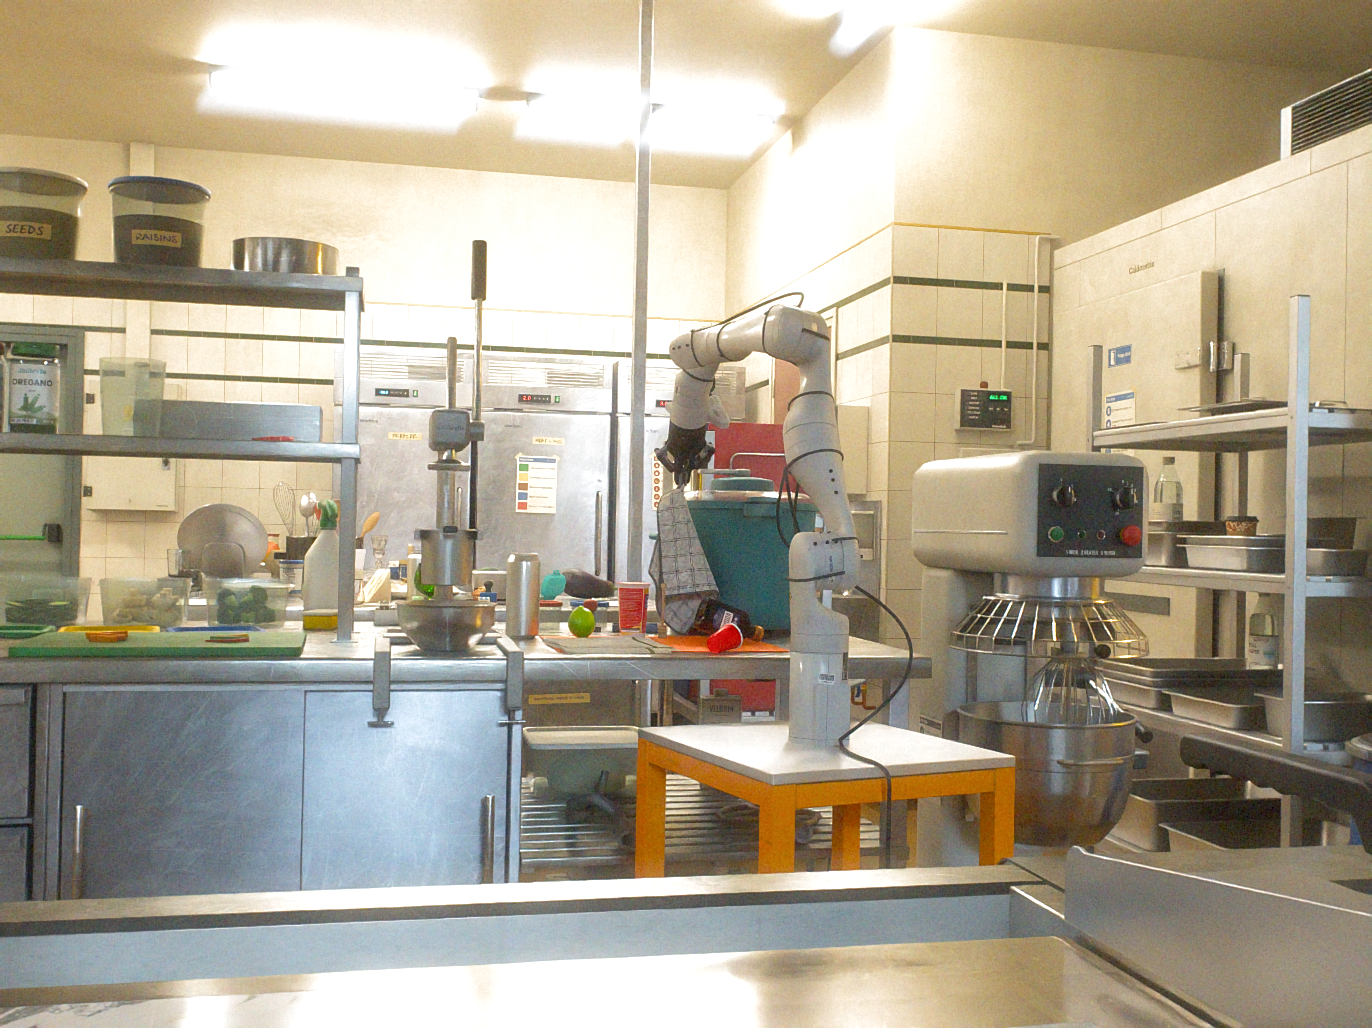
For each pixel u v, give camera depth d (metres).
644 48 5.197
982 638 2.905
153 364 7.503
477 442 7.083
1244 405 3.506
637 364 5.185
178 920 0.773
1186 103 5.787
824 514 2.187
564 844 2.441
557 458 7.106
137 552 7.480
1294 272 4.112
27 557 7.456
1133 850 3.824
